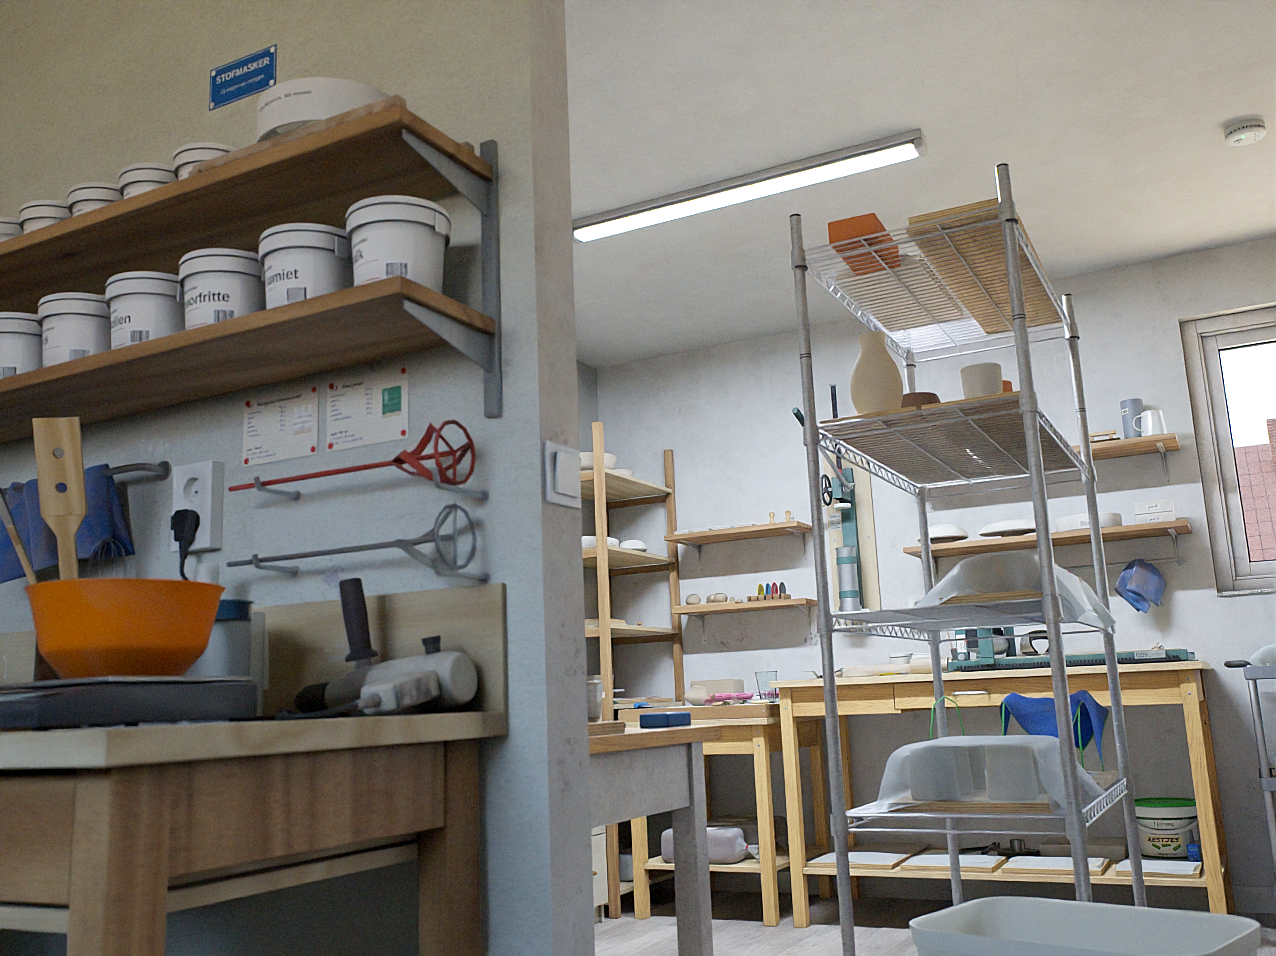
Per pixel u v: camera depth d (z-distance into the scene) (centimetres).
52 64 212.5
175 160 168.0
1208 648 422.2
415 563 154.5
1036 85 316.8
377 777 126.2
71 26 211.5
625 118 325.4
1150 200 395.7
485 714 139.5
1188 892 411.7
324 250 153.0
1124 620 436.9
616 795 171.2
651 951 379.6
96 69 205.8
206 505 171.6
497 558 148.4
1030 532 448.8
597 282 451.0
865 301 275.3
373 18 174.6
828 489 485.1
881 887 462.2
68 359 172.1
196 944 162.2
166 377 165.4
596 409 561.5
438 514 141.8
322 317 143.2
